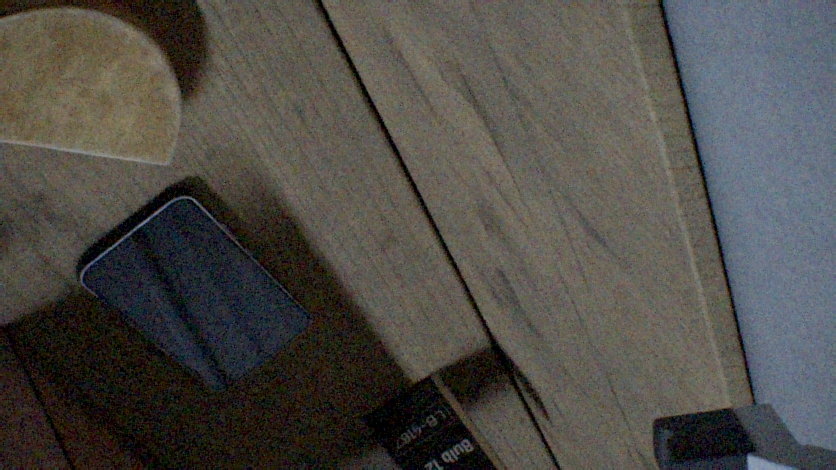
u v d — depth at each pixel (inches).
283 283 31.99
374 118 30.07
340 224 31.66
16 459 26.51
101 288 28.74
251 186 29.56
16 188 26.52
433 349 36.41
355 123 29.86
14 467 26.42
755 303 14.79
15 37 23.08
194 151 28.16
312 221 31.15
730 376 16.50
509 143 19.34
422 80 22.61
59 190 27.08
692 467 6.42
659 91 12.41
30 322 28.92
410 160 30.42
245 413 34.34
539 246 22.30
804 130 10.66
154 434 33.17
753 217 13.11
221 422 34.11
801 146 10.92
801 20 9.49
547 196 19.22
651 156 13.40
